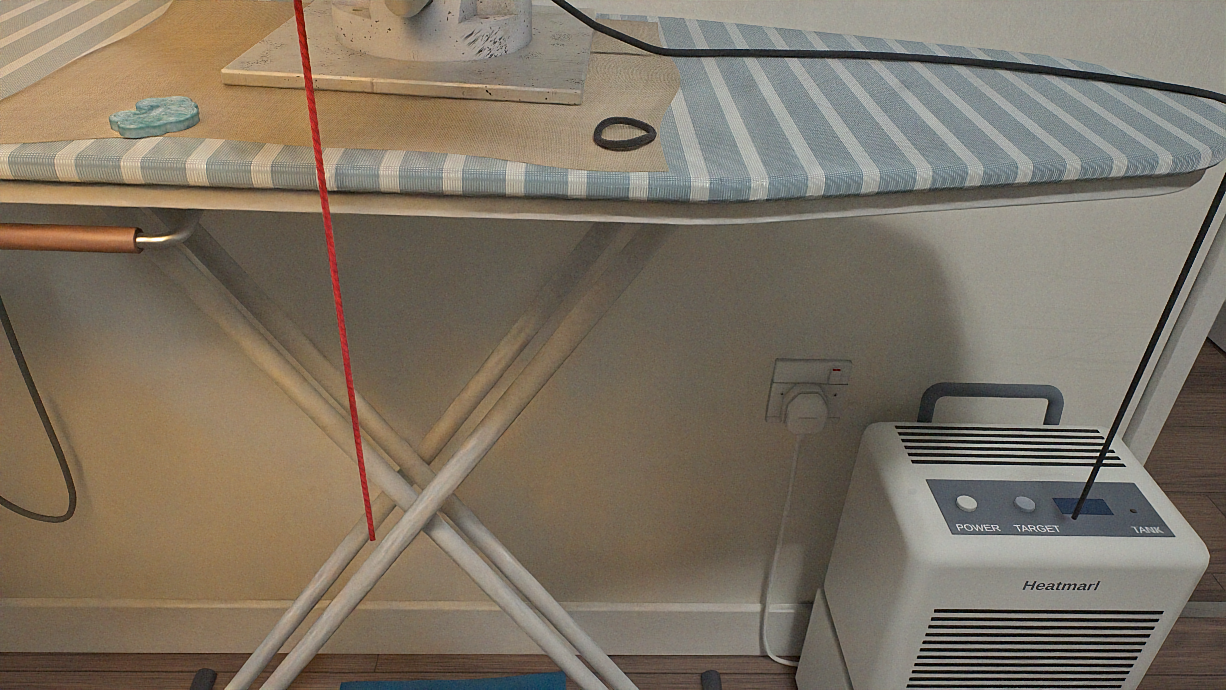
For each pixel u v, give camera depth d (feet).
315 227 2.933
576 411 3.381
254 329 2.125
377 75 1.697
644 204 1.478
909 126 1.715
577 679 2.830
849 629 3.211
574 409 3.376
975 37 2.675
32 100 1.571
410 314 3.125
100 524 3.603
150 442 3.388
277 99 1.646
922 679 2.912
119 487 3.502
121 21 2.037
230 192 1.440
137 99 1.604
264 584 3.823
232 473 3.484
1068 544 2.663
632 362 3.269
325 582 2.855
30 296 3.033
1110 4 2.637
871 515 3.016
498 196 1.442
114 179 1.400
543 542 3.747
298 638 3.948
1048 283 3.150
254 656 3.060
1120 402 3.452
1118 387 3.412
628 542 3.765
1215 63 2.745
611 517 3.684
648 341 3.222
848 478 3.614
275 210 1.460
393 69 1.734
